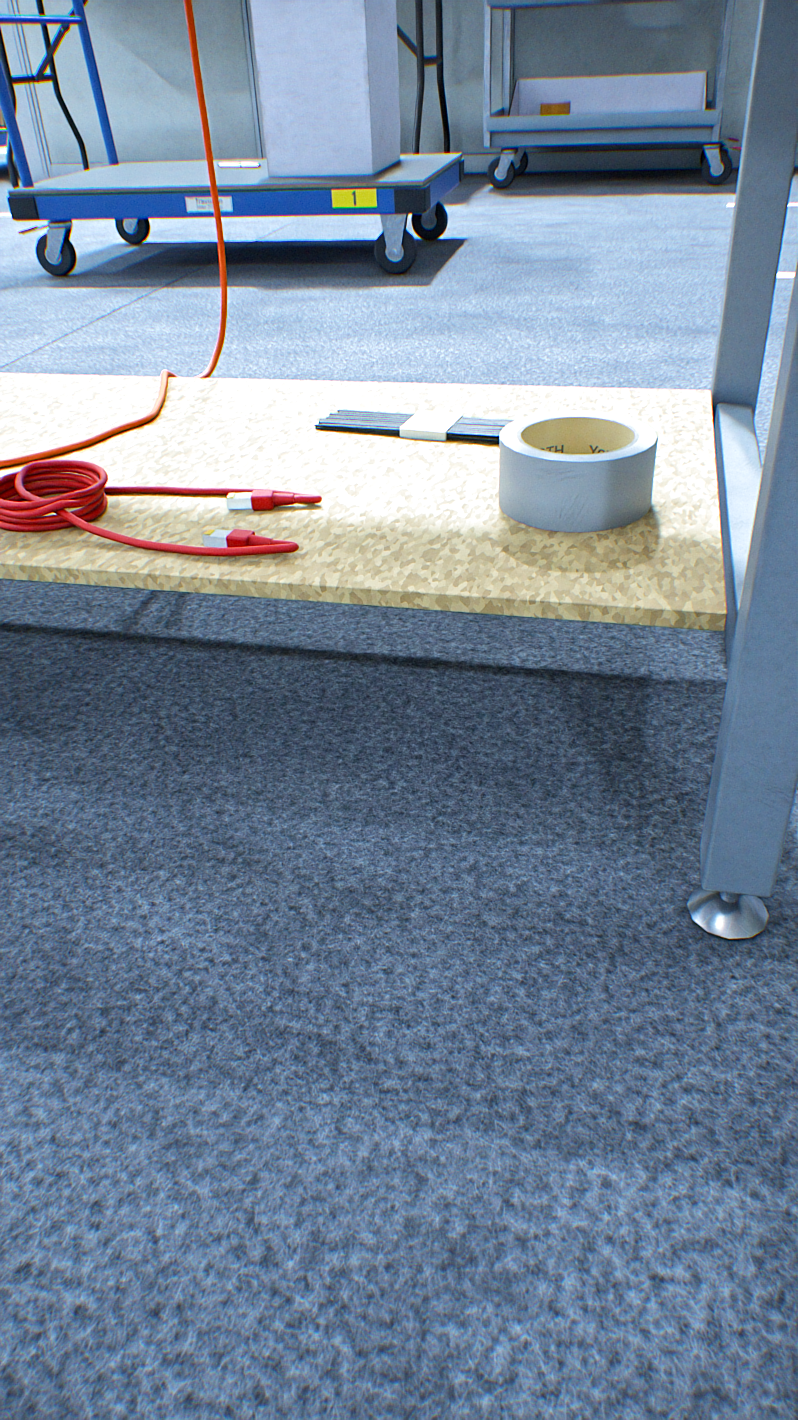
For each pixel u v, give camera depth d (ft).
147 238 9.644
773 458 1.439
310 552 2.113
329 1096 1.694
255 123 13.377
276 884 2.128
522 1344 1.361
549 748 2.493
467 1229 1.495
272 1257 1.472
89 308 7.073
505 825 2.257
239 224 10.165
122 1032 1.822
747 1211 1.500
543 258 7.944
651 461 2.139
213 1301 1.424
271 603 3.205
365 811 2.318
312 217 10.366
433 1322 1.389
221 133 13.552
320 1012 1.842
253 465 2.568
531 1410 1.295
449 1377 1.331
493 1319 1.389
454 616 3.083
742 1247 1.456
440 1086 1.701
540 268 7.610
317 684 2.787
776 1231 1.474
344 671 2.839
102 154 14.053
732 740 1.700
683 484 2.342
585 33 12.024
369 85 7.211
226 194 7.384
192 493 2.406
